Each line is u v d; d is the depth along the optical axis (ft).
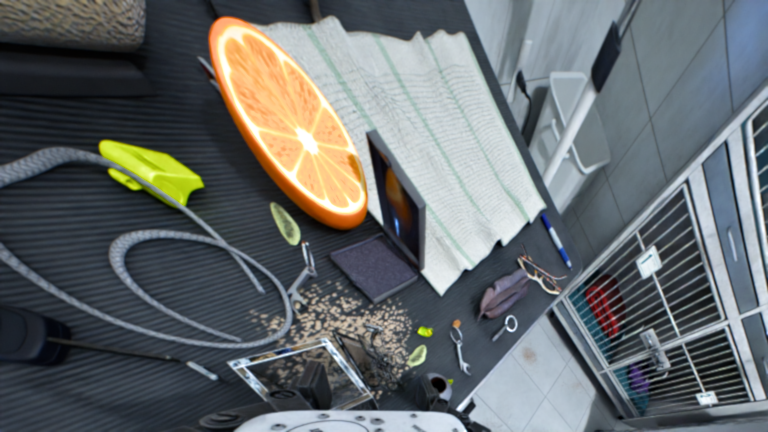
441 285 1.065
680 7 2.777
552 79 2.752
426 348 1.004
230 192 0.718
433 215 1.086
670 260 4.060
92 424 0.552
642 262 2.963
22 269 0.536
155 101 0.674
